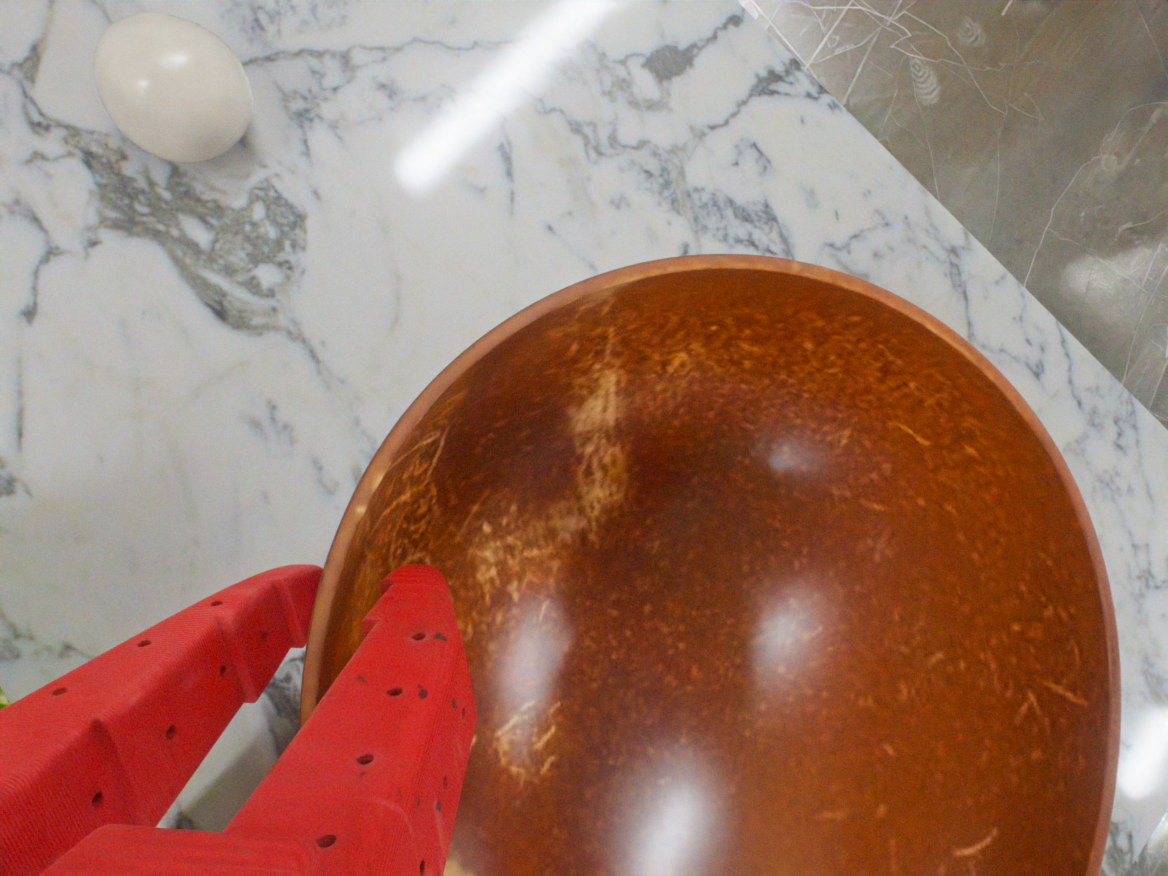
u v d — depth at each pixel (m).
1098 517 0.201
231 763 0.161
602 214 0.184
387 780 0.075
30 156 0.163
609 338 0.140
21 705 0.091
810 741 0.163
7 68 0.163
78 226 0.164
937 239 0.199
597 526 0.166
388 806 0.073
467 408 0.133
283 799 0.074
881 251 0.196
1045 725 0.132
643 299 0.130
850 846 0.152
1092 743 0.122
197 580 0.162
